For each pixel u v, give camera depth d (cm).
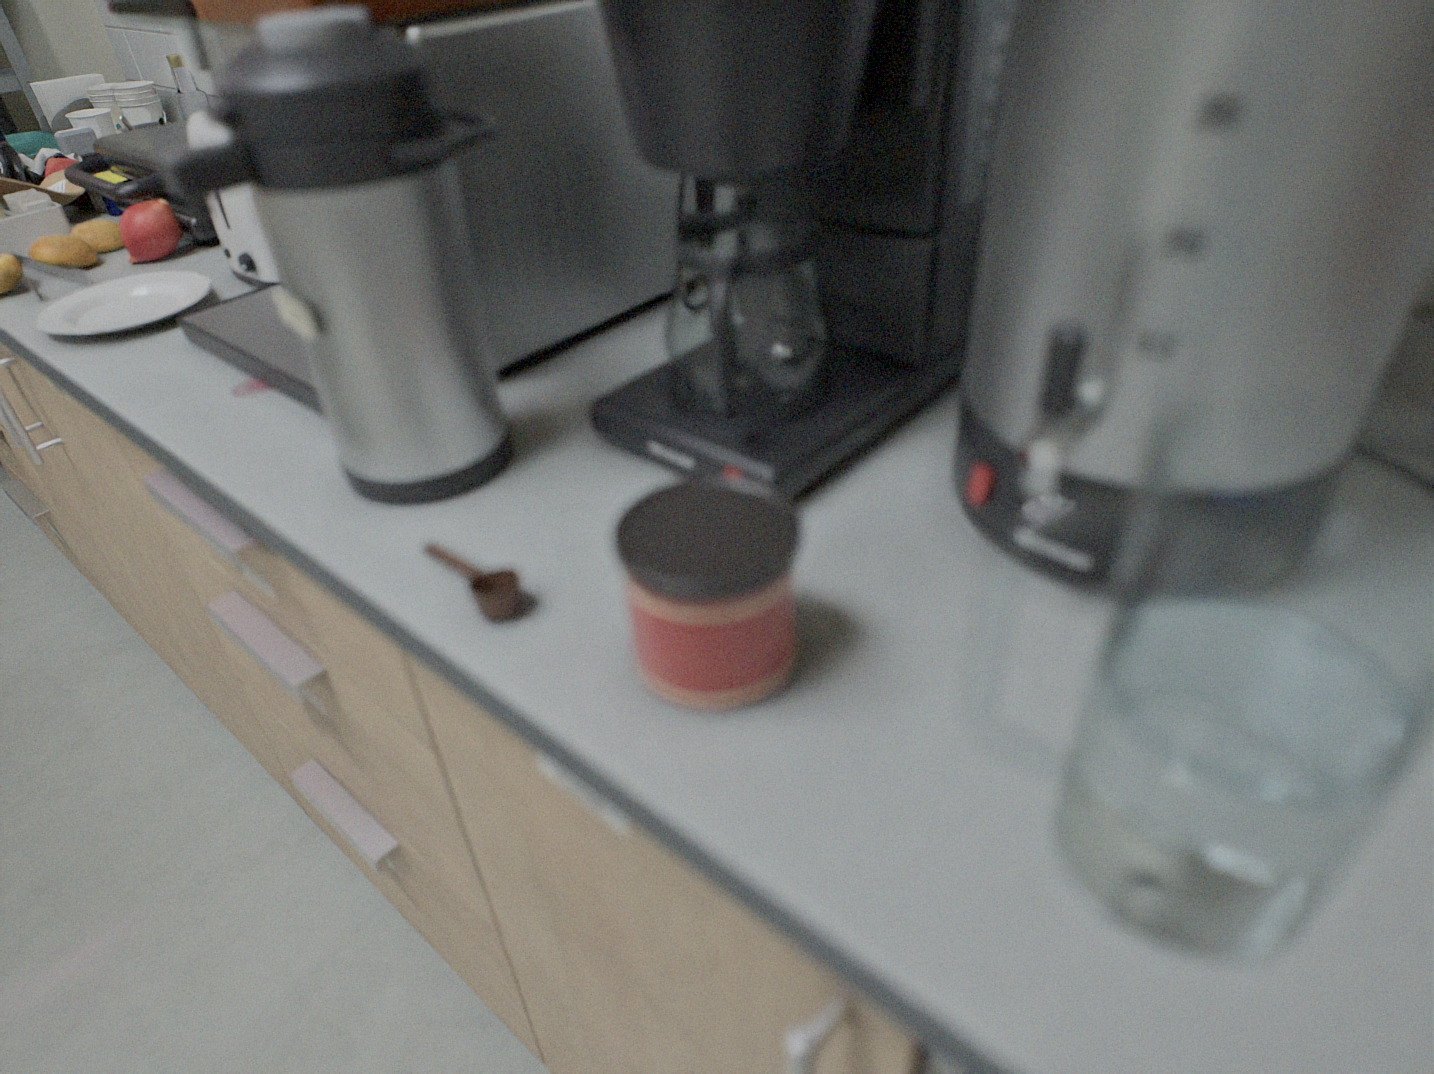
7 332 106.7
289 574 81.3
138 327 103.7
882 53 60.6
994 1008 36.7
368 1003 130.8
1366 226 41.5
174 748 173.5
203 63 83.4
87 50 205.1
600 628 57.2
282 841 154.5
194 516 82.2
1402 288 44.7
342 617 76.2
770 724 49.8
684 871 53.0
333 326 61.5
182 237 126.9
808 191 72.7
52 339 103.4
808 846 43.4
